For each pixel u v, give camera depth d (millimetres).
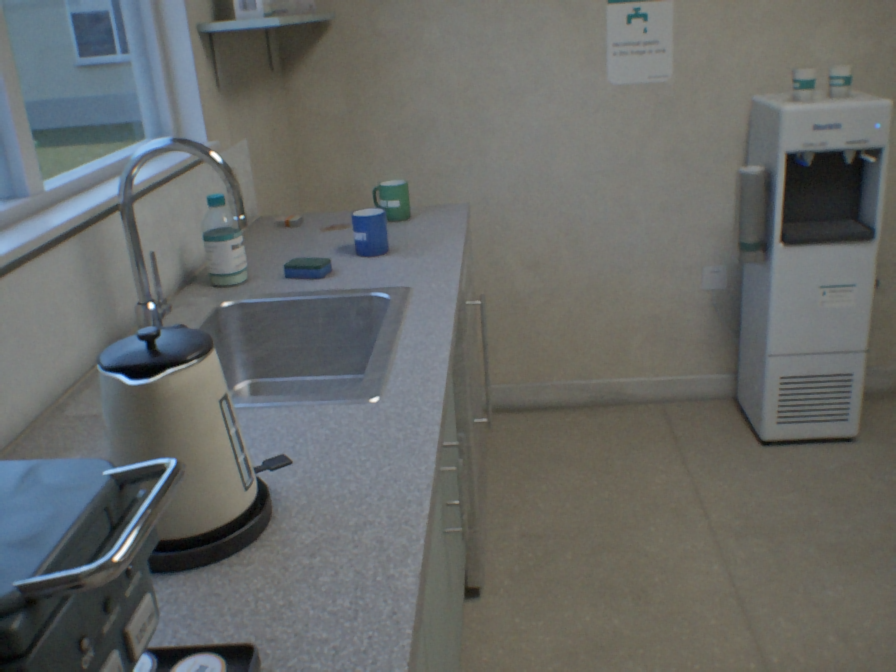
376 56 2818
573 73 2804
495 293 3094
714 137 2854
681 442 2912
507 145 2901
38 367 1294
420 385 1293
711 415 3076
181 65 2030
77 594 426
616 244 3005
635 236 2991
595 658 1998
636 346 3139
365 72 2838
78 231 1444
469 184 2956
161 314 1526
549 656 2016
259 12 2126
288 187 2865
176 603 849
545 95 2834
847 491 2559
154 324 1500
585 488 2689
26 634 383
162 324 1517
